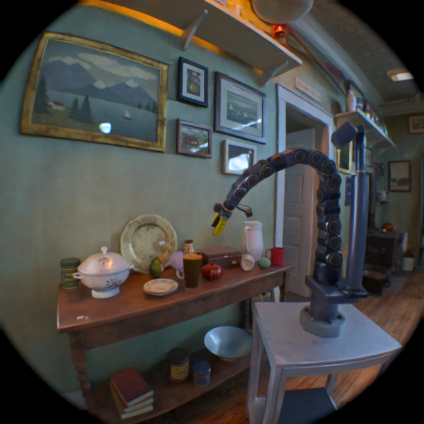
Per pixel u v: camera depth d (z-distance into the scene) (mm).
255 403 915
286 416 736
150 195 1113
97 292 775
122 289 854
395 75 1851
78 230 919
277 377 562
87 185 934
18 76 725
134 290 852
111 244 1008
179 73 1145
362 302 2218
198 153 1236
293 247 2572
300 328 733
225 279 1002
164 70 1103
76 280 816
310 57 1965
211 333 1299
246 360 1163
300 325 752
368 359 551
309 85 2015
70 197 895
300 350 612
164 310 785
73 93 863
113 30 943
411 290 2369
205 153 1269
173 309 808
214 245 1381
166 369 1077
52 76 804
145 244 1082
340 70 2414
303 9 957
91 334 632
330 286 677
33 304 809
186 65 1175
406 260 3167
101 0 853
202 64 1264
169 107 1152
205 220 1330
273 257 1222
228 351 1237
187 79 1184
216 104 1312
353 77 2721
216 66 1327
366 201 600
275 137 1705
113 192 1004
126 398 777
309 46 2026
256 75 1551
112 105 967
